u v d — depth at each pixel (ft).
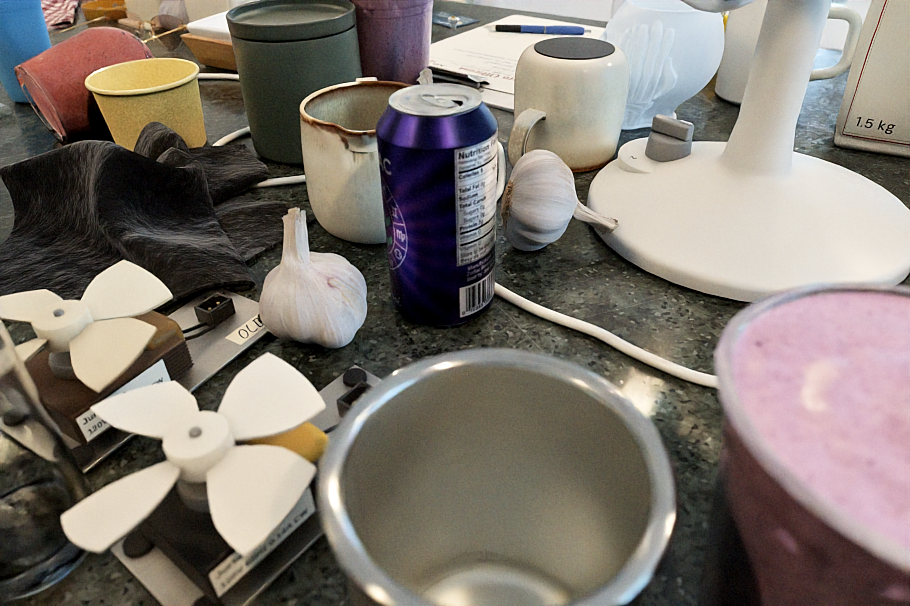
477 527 0.730
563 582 0.728
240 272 1.292
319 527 0.836
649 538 0.436
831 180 1.414
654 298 1.246
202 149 1.804
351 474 0.519
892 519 0.404
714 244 1.266
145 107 1.714
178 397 0.826
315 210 1.407
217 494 0.701
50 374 0.961
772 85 1.258
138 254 1.284
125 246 1.295
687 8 1.864
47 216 1.495
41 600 0.781
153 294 1.010
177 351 1.017
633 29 1.735
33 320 0.911
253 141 1.803
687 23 1.708
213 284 1.247
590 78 1.550
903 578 0.390
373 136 1.235
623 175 1.526
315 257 1.117
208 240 1.373
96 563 0.819
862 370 0.507
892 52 1.603
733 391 0.484
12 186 1.509
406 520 0.663
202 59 2.505
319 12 1.771
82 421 0.905
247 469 0.712
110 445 0.956
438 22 3.011
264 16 1.748
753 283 1.198
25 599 0.783
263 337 1.177
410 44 1.835
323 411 1.002
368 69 1.869
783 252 1.234
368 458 0.557
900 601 0.406
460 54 2.536
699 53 1.741
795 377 0.508
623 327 1.177
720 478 0.561
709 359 1.102
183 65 1.890
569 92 1.564
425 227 1.045
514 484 0.681
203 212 1.487
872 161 1.716
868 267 1.217
